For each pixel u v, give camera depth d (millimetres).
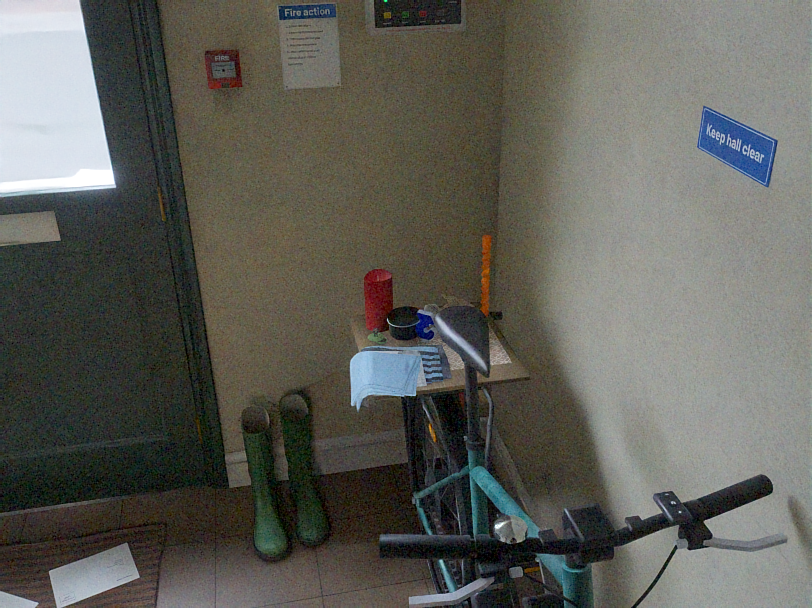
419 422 2398
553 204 2040
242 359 2564
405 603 2311
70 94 2128
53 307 2369
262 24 2127
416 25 2137
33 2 2014
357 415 2750
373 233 2459
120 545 2516
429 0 2115
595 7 1683
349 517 2622
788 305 1168
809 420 1150
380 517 2620
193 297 2415
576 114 1838
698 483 1477
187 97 2172
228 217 2345
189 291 2409
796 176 1121
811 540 1175
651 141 1511
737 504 1185
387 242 2482
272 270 2447
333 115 2272
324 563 2450
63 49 2076
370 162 2356
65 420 2544
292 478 2599
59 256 2301
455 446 1903
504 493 1582
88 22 2043
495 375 1957
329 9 2141
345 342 2612
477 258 2569
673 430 1549
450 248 2534
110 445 2611
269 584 2381
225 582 2390
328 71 2213
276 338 2555
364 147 2332
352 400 1979
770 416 1240
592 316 1874
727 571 1411
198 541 2539
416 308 2147
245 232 2376
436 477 2166
